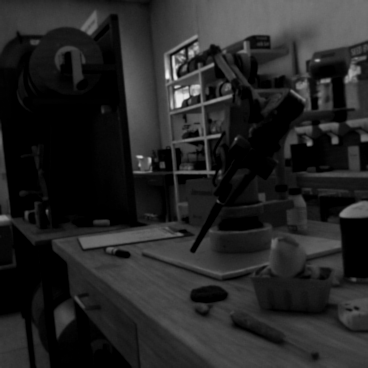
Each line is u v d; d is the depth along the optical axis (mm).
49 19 6726
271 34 4612
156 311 743
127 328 939
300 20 4212
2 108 2510
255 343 589
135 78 7264
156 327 704
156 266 1047
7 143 2524
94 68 1758
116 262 1123
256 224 1083
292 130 4477
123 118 1808
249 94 856
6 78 2514
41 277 1701
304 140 4336
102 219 1932
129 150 1821
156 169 6273
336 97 1250
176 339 635
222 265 949
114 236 1480
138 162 7317
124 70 7190
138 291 863
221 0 5380
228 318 685
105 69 1775
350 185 3397
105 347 1884
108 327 1081
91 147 2349
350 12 3681
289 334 608
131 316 815
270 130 772
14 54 6304
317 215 3360
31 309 2509
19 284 2567
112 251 1203
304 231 1252
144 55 7313
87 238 1487
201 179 1641
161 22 6954
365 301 632
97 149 2248
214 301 765
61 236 1739
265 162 784
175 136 6934
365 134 3404
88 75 1810
